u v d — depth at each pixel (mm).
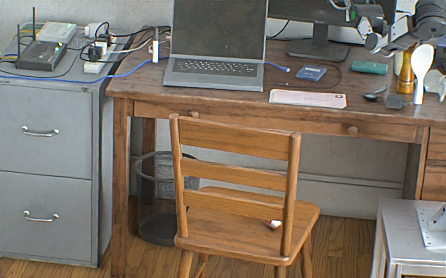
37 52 4260
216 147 3460
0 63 4246
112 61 4215
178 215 3634
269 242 3680
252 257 3613
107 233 4498
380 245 3981
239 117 3997
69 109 4129
